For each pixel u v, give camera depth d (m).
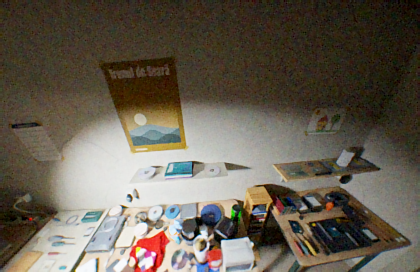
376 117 0.949
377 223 0.922
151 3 0.569
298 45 0.693
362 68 0.773
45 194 1.027
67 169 0.933
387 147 0.911
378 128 0.956
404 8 0.641
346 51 0.723
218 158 0.997
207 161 1.001
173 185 1.086
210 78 0.738
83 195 1.062
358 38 0.695
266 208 1.021
